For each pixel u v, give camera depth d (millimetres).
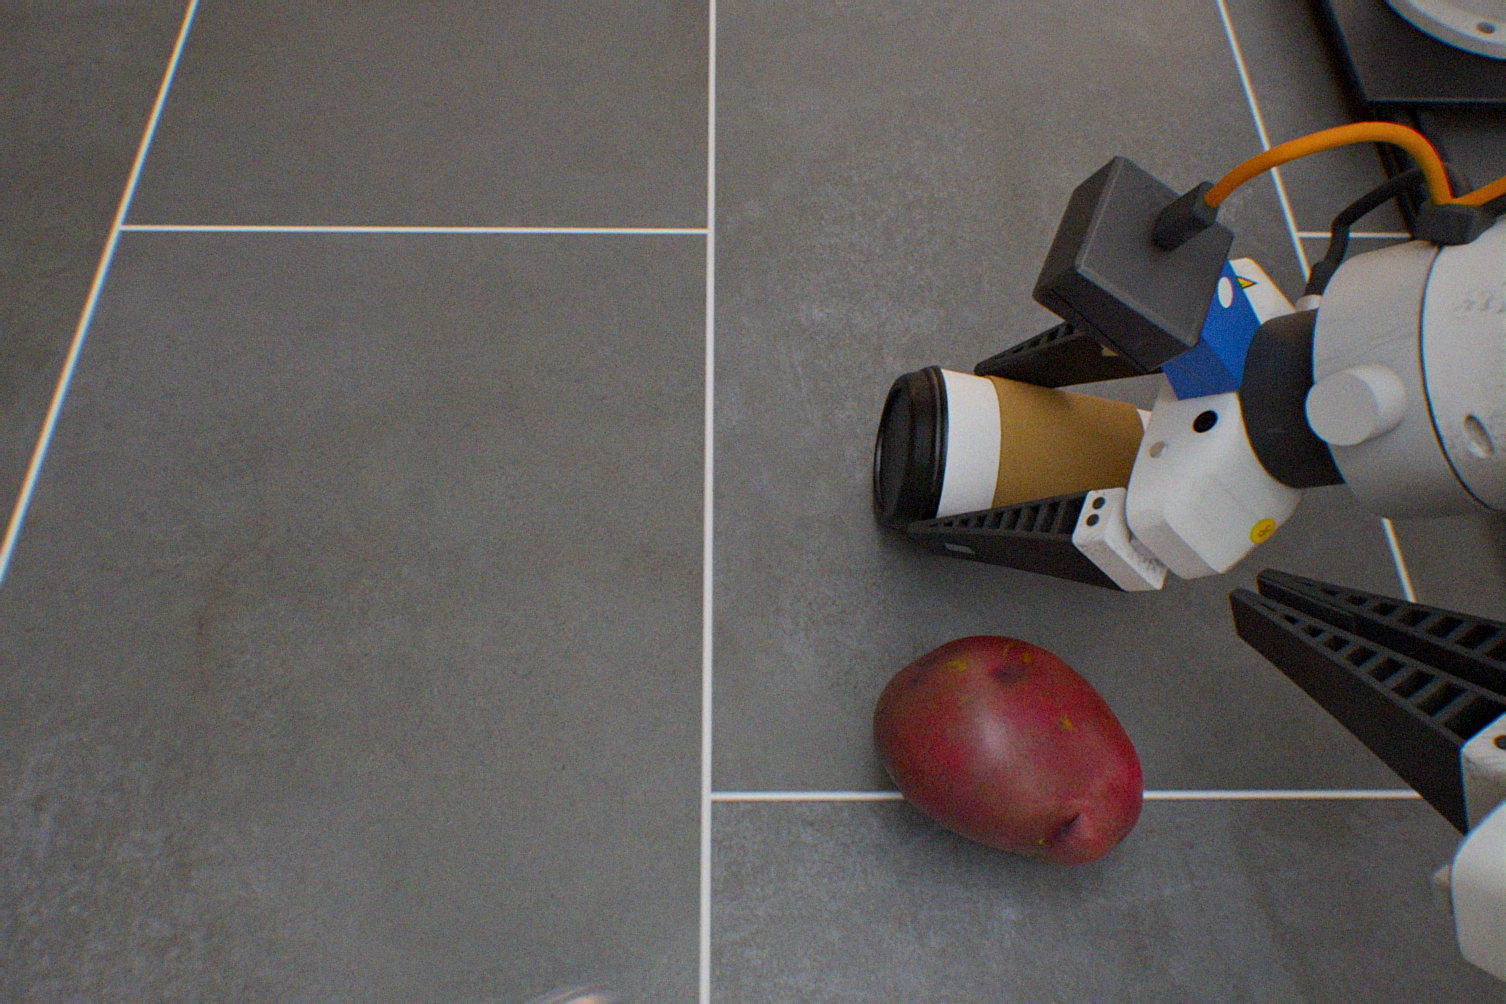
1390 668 333
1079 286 351
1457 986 431
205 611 497
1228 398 380
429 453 538
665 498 529
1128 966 433
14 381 554
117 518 519
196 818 454
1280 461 374
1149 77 672
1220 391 382
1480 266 318
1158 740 476
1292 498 389
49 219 605
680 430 547
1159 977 431
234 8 688
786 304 585
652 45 678
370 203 614
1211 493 379
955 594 507
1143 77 672
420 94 655
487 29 683
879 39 684
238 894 440
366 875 445
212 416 546
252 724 473
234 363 562
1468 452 322
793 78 667
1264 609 366
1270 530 390
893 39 685
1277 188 630
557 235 605
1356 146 647
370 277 589
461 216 611
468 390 556
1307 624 354
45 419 544
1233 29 694
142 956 429
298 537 516
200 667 485
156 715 474
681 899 442
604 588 506
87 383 554
